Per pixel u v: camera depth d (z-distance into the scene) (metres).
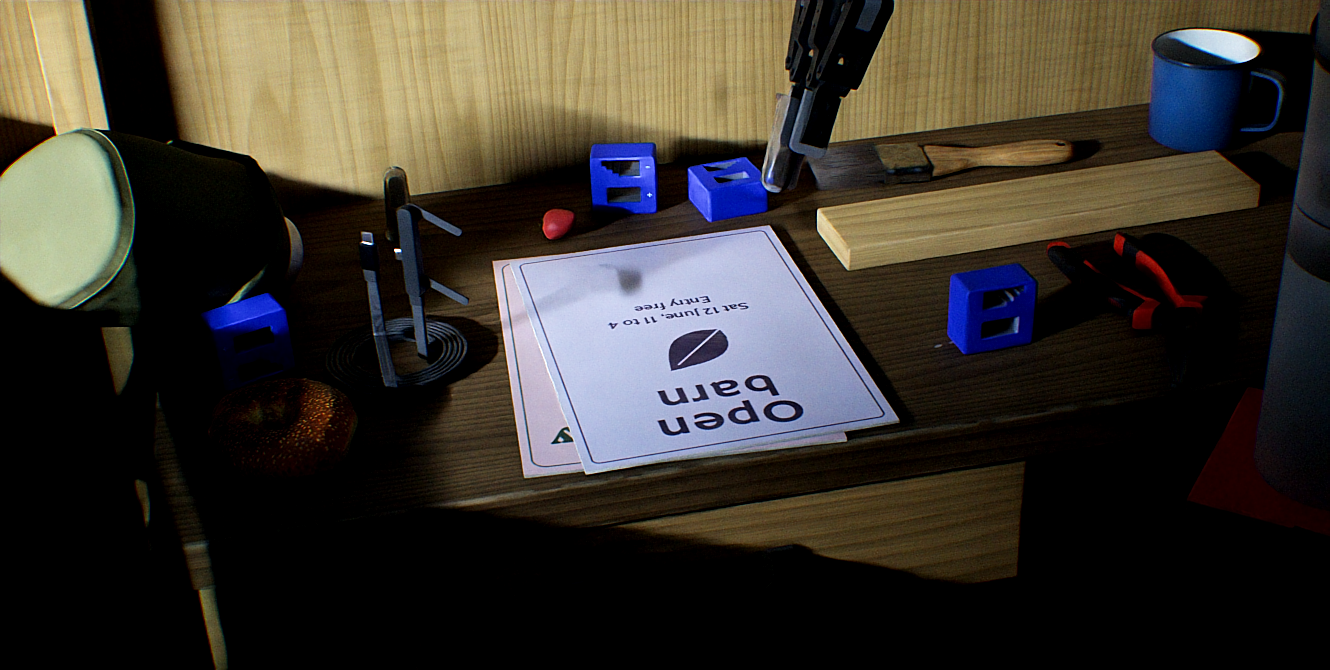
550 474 1.102
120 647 1.602
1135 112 1.560
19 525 1.532
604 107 1.464
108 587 1.582
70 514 1.538
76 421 1.496
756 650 1.788
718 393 1.171
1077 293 1.281
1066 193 1.378
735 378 1.186
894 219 1.349
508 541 1.112
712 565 1.157
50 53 1.302
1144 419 1.168
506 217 1.420
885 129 1.533
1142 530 1.826
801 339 1.228
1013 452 1.157
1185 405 1.170
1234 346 1.209
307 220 1.427
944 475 1.164
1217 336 1.221
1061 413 1.150
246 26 1.365
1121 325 1.239
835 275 1.317
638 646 1.543
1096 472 1.585
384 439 1.144
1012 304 1.200
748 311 1.265
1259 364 1.188
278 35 1.374
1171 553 1.851
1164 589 1.719
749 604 1.117
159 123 1.387
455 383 1.201
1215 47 1.511
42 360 1.462
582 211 1.425
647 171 1.398
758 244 1.355
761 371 1.193
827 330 1.238
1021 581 1.579
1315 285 0.956
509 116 1.450
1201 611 1.743
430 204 1.445
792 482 1.128
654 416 1.149
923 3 1.483
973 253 1.340
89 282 1.115
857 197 1.430
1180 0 1.536
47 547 1.548
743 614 1.120
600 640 1.166
